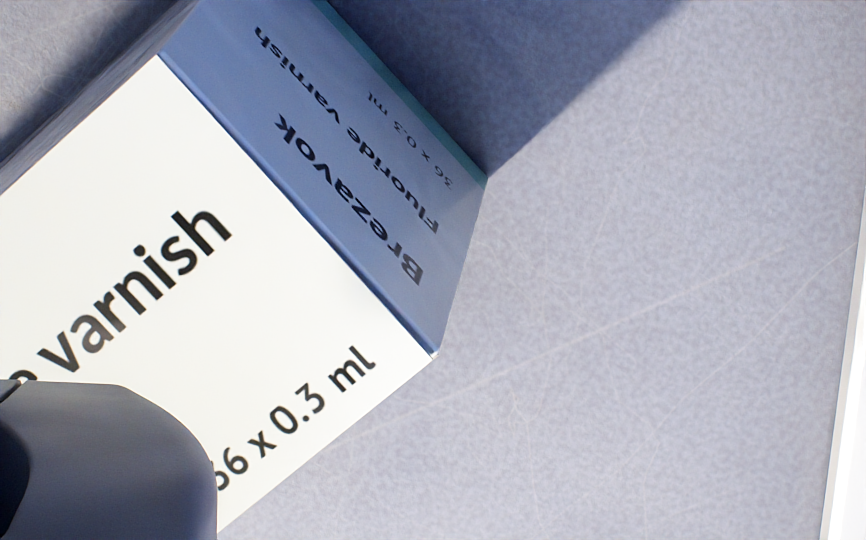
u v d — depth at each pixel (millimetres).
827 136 347
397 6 345
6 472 213
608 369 368
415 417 375
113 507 186
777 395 367
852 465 356
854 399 351
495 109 351
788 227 354
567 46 345
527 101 349
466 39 346
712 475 375
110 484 191
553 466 377
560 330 366
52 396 231
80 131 277
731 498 376
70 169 279
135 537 180
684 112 348
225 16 300
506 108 350
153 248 282
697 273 359
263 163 277
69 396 232
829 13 339
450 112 351
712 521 378
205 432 292
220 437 292
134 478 193
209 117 274
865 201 347
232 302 284
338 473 381
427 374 372
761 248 356
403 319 285
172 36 279
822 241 355
